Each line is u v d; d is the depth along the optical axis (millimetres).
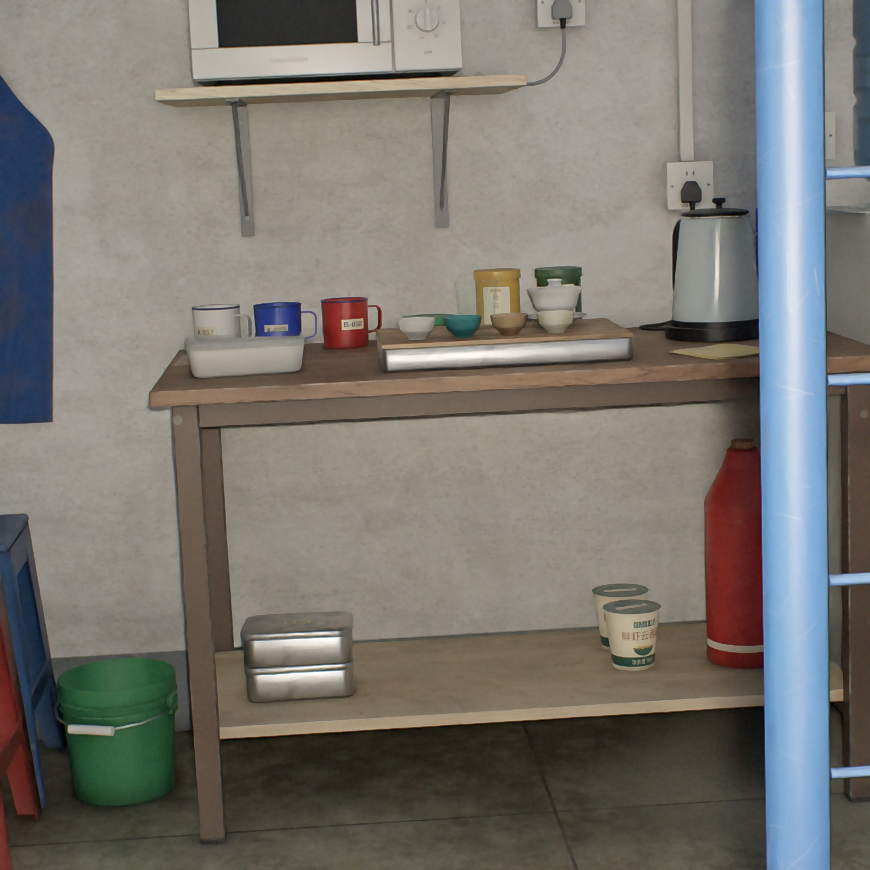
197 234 3303
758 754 3182
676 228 3216
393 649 3299
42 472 3353
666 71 3311
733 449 3071
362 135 3294
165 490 3373
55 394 3332
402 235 3327
